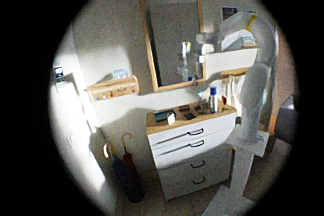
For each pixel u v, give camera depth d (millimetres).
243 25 508
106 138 1199
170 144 944
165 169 1018
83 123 885
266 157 1423
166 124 924
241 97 517
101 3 826
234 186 785
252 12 1089
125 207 1167
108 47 951
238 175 730
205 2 993
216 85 1276
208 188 1277
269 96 1507
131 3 882
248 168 656
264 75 419
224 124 999
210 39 720
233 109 983
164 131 895
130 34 958
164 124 929
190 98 1259
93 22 861
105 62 982
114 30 921
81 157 764
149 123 980
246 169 669
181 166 1046
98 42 920
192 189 1194
